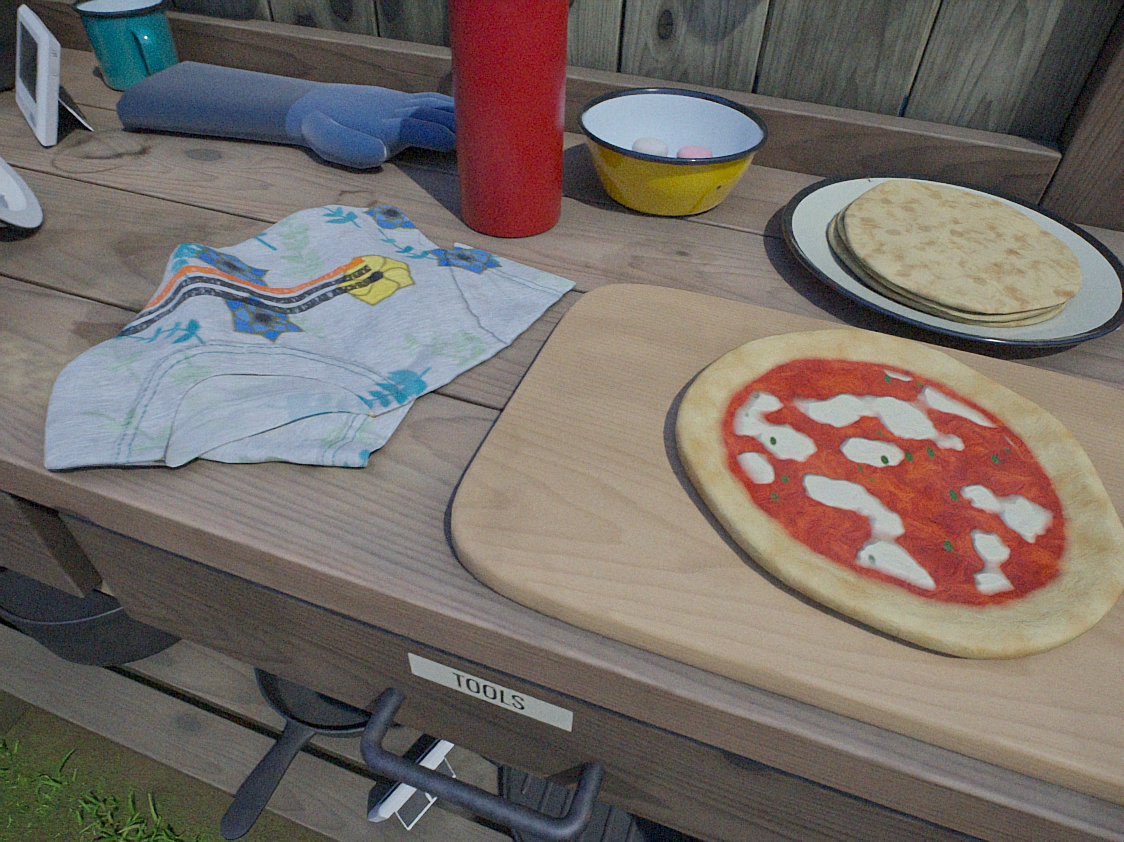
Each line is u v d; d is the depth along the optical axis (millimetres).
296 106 626
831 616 293
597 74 665
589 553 312
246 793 780
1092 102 541
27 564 494
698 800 371
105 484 352
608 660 294
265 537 333
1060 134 590
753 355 397
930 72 590
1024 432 365
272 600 390
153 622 481
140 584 443
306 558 325
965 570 303
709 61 642
